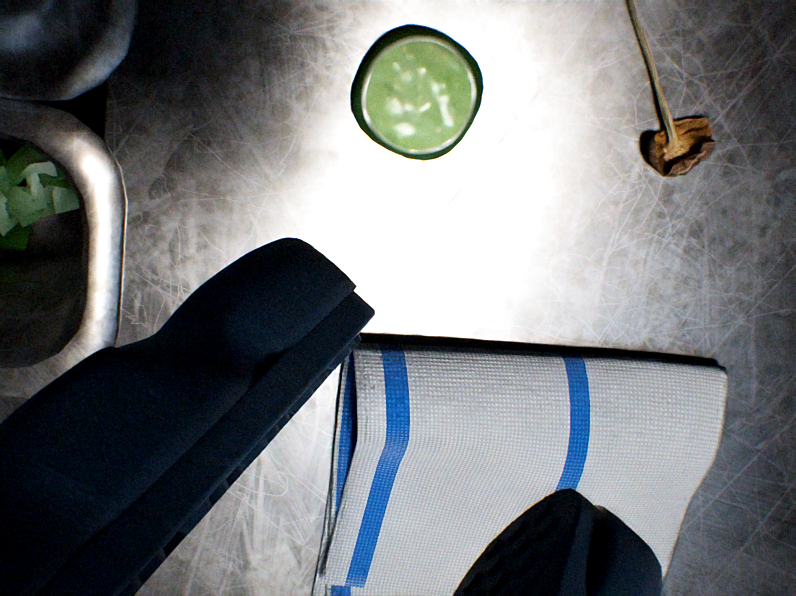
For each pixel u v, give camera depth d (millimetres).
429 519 339
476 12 277
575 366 315
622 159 300
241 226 295
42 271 367
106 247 290
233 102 279
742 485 357
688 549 367
